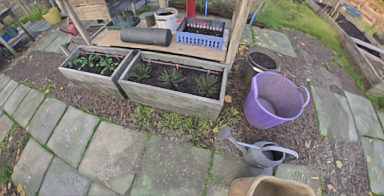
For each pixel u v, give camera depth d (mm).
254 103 785
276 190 684
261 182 737
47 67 1350
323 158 791
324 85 1196
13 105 1017
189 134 933
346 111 1012
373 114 977
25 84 1197
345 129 907
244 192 508
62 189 665
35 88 1155
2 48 1739
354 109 1022
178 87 871
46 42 1728
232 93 1121
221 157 845
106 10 843
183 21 1150
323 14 2037
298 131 927
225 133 637
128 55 983
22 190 593
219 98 812
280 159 642
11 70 1381
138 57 989
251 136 921
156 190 729
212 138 918
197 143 899
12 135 817
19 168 680
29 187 621
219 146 885
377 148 762
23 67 1395
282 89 913
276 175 761
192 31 1192
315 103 1063
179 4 2023
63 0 753
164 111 1028
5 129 850
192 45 1103
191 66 987
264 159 659
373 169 665
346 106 1045
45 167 727
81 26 1016
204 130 950
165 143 894
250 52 1091
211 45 1046
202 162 829
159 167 807
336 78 1270
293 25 1927
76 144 854
